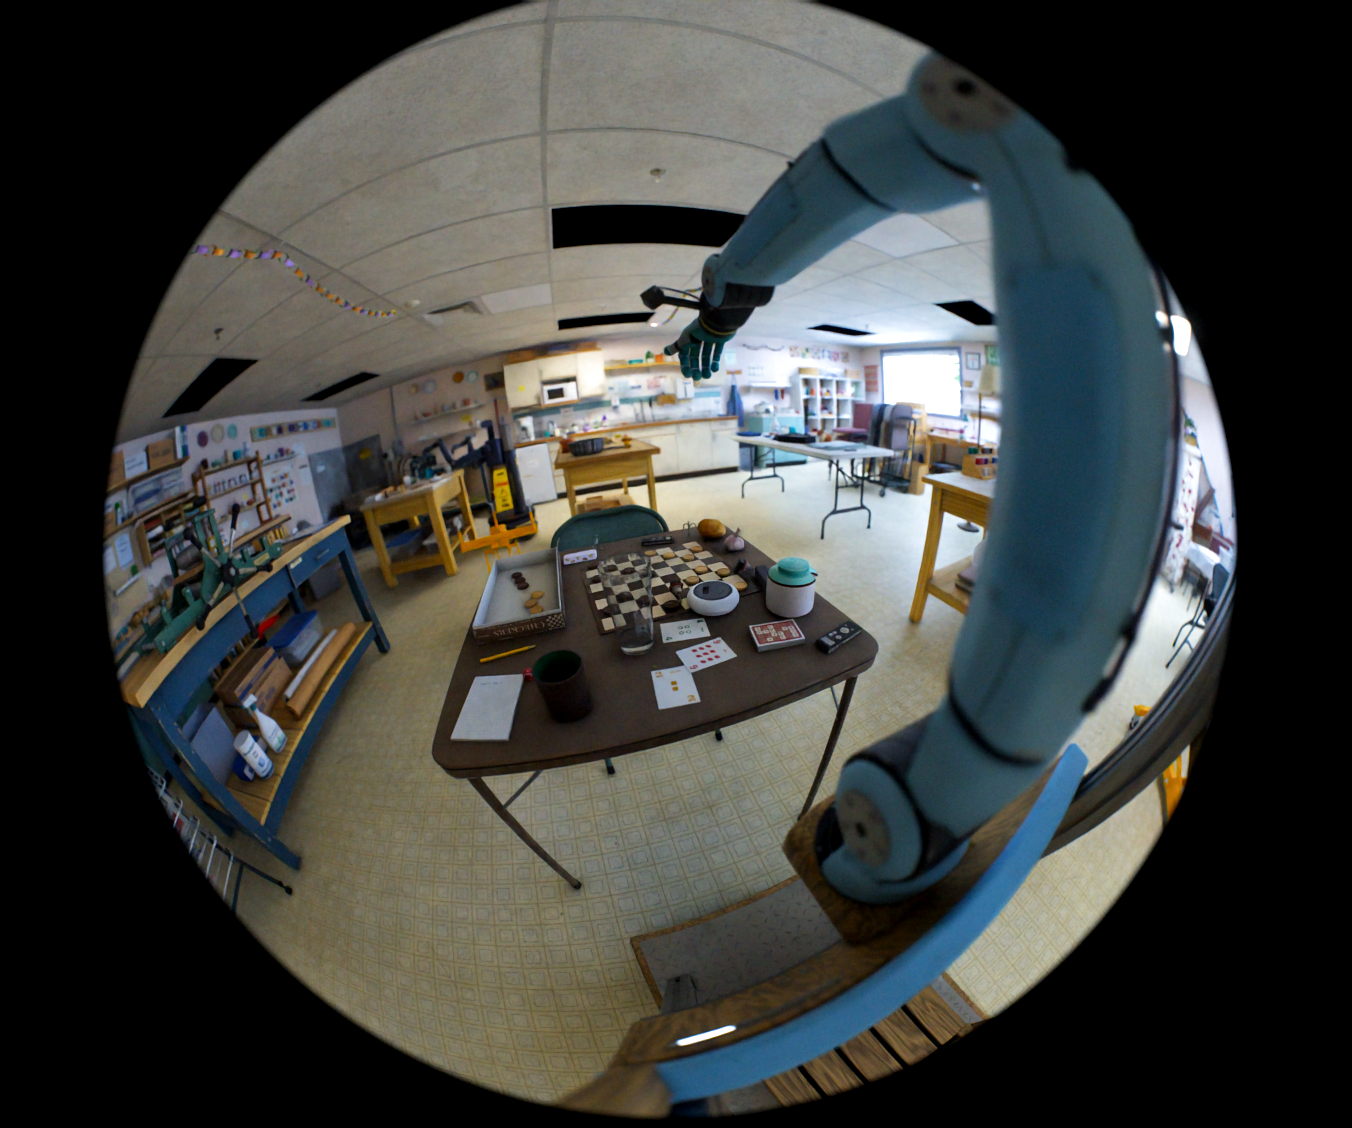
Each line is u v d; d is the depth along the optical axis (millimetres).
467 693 531
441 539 2687
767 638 604
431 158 503
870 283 2320
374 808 801
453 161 578
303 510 3086
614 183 1048
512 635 684
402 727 1229
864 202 130
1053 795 121
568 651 504
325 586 2584
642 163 905
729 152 828
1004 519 105
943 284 1876
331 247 675
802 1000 83
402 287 1462
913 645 1493
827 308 3381
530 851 791
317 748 975
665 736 459
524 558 1011
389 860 623
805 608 659
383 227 778
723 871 729
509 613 771
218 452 1399
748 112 548
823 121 521
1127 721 480
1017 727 92
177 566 381
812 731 1172
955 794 119
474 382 4503
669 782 1051
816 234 187
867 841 171
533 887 673
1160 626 684
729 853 783
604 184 1045
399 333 2239
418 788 946
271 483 2389
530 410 4936
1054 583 78
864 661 532
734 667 564
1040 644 85
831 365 5961
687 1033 77
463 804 922
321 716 986
